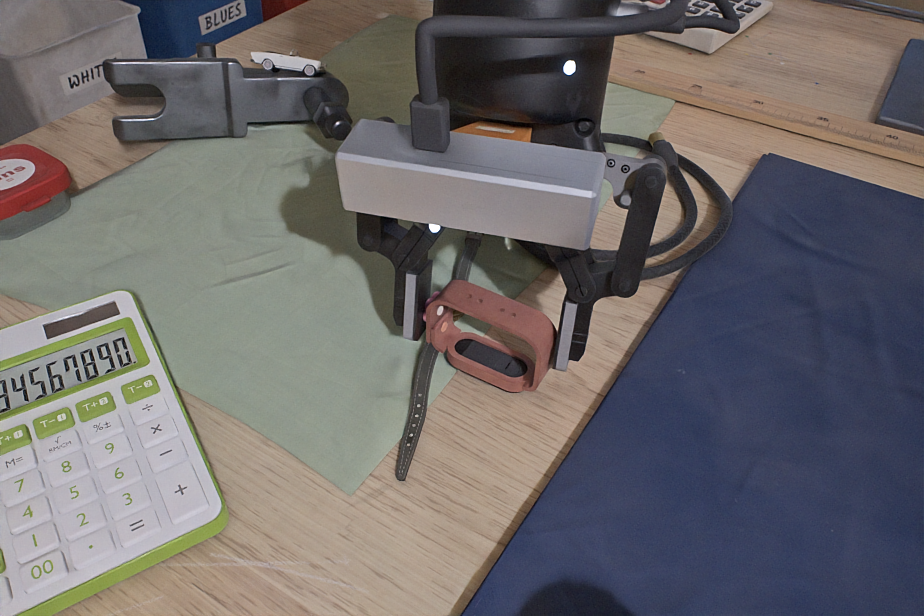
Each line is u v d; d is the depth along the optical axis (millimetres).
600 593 283
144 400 331
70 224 461
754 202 480
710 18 278
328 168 514
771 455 332
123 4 1813
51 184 446
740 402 355
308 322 400
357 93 597
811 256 439
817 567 293
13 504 297
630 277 317
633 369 370
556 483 320
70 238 451
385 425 349
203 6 1951
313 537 307
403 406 358
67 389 335
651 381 364
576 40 269
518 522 314
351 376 372
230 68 511
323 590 290
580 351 343
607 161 306
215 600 286
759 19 727
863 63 656
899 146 534
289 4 2229
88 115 565
